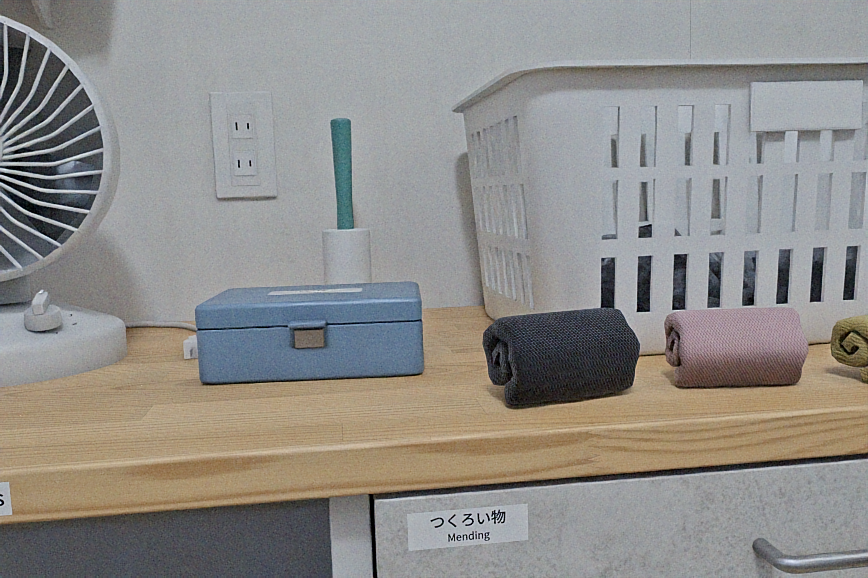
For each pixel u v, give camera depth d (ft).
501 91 2.250
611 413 1.592
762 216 2.087
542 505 1.515
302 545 3.212
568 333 1.650
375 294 2.027
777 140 2.055
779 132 2.052
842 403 1.607
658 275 2.073
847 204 2.118
